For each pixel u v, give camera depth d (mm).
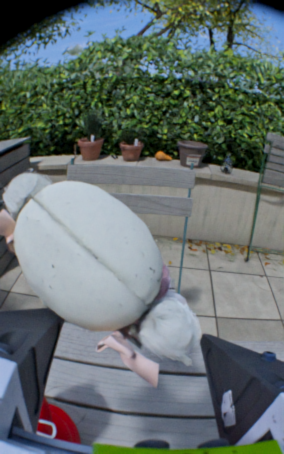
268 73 1564
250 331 1332
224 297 1525
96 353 344
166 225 1937
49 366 83
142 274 83
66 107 1736
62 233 76
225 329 1331
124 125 1821
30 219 77
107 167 722
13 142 1331
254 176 1759
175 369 339
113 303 80
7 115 1681
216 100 1738
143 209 783
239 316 1413
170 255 1805
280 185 1657
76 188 84
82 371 317
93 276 76
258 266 1817
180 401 300
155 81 1702
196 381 326
